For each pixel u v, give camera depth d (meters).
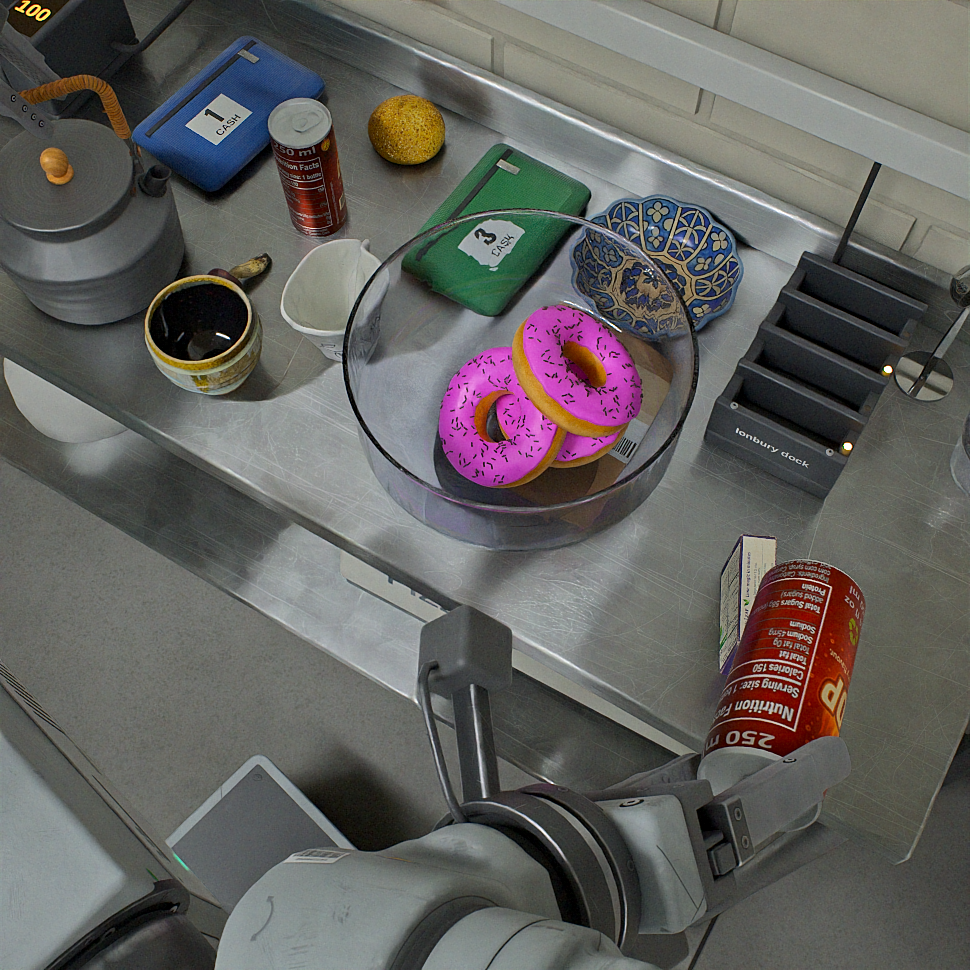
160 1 1.177
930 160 0.843
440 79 1.075
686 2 0.875
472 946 0.272
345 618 1.491
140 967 0.448
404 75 1.099
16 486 1.941
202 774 1.727
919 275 0.951
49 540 1.897
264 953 0.295
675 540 0.911
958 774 1.622
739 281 0.967
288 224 1.051
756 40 0.869
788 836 1.035
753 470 0.937
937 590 0.891
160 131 1.072
